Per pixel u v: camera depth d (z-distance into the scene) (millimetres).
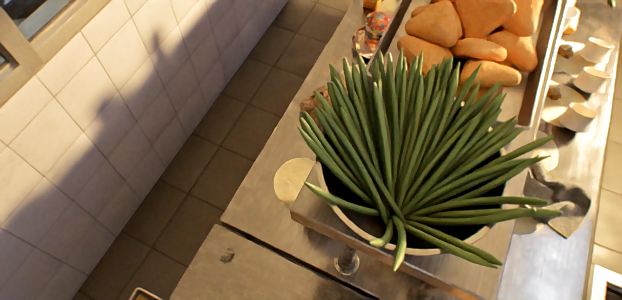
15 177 1299
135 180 1904
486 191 504
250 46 2471
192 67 1987
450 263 543
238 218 1092
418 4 792
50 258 1580
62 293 1723
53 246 1571
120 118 1650
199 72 2061
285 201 1112
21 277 1480
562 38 1382
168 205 2009
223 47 2185
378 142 564
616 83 2304
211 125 2239
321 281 990
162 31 1686
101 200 1732
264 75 2405
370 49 1357
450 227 533
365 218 561
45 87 1279
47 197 1452
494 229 564
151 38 1641
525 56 661
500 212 460
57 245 1589
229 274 1005
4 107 1177
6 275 1413
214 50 2113
